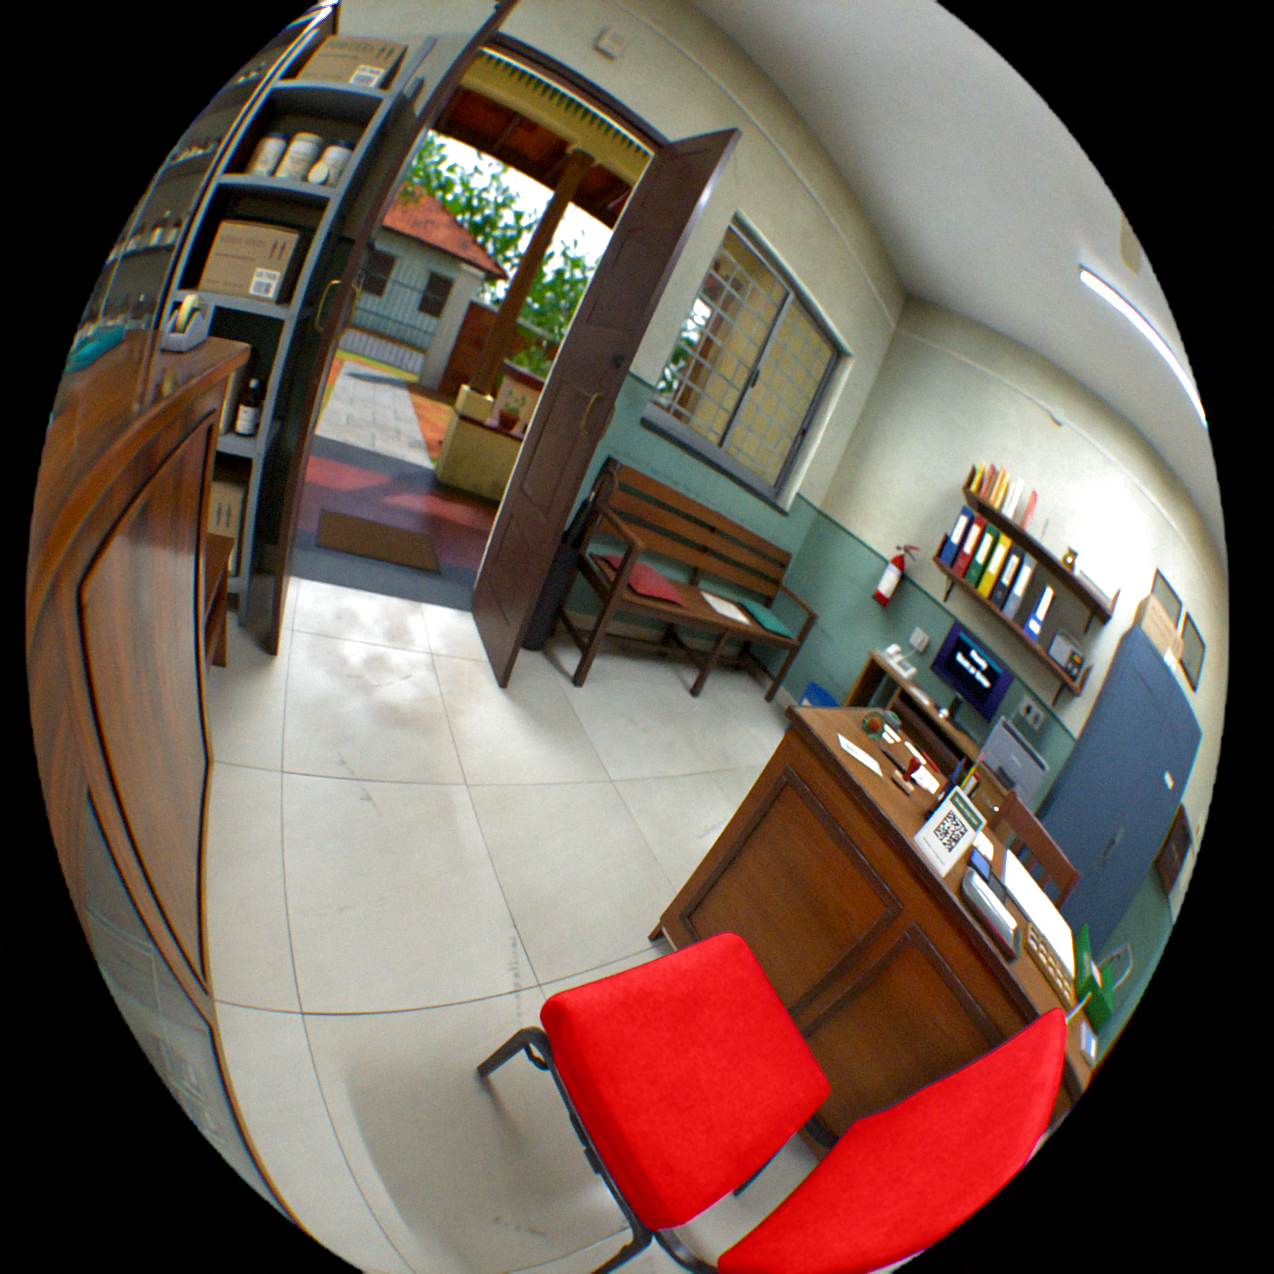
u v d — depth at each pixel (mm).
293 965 640
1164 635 941
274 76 338
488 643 1972
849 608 2978
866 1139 375
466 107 2474
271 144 611
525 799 1456
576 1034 500
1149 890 777
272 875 759
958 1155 175
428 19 688
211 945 512
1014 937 557
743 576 3010
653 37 1119
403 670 1611
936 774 1146
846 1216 208
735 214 1883
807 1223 238
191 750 559
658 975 628
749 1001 641
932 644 2479
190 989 285
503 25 864
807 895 874
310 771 1050
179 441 350
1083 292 982
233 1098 245
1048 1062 182
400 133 996
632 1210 337
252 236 733
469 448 3452
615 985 587
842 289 2352
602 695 2225
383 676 1523
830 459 3052
